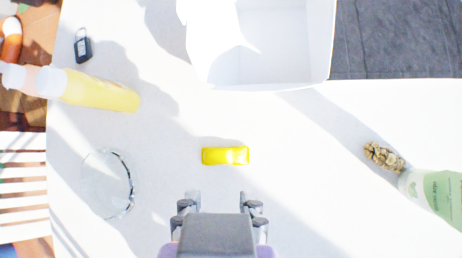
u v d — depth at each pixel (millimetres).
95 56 429
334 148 320
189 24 254
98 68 425
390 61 298
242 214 129
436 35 277
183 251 100
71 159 436
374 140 306
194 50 261
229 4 330
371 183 304
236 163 339
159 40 393
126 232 398
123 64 410
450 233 264
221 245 104
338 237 312
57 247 448
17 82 291
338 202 315
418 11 285
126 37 412
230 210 353
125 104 362
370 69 306
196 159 369
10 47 1452
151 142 389
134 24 409
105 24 427
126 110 373
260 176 344
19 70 291
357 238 305
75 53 423
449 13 269
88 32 439
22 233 634
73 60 446
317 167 325
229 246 104
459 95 270
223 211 356
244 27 357
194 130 371
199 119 370
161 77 389
